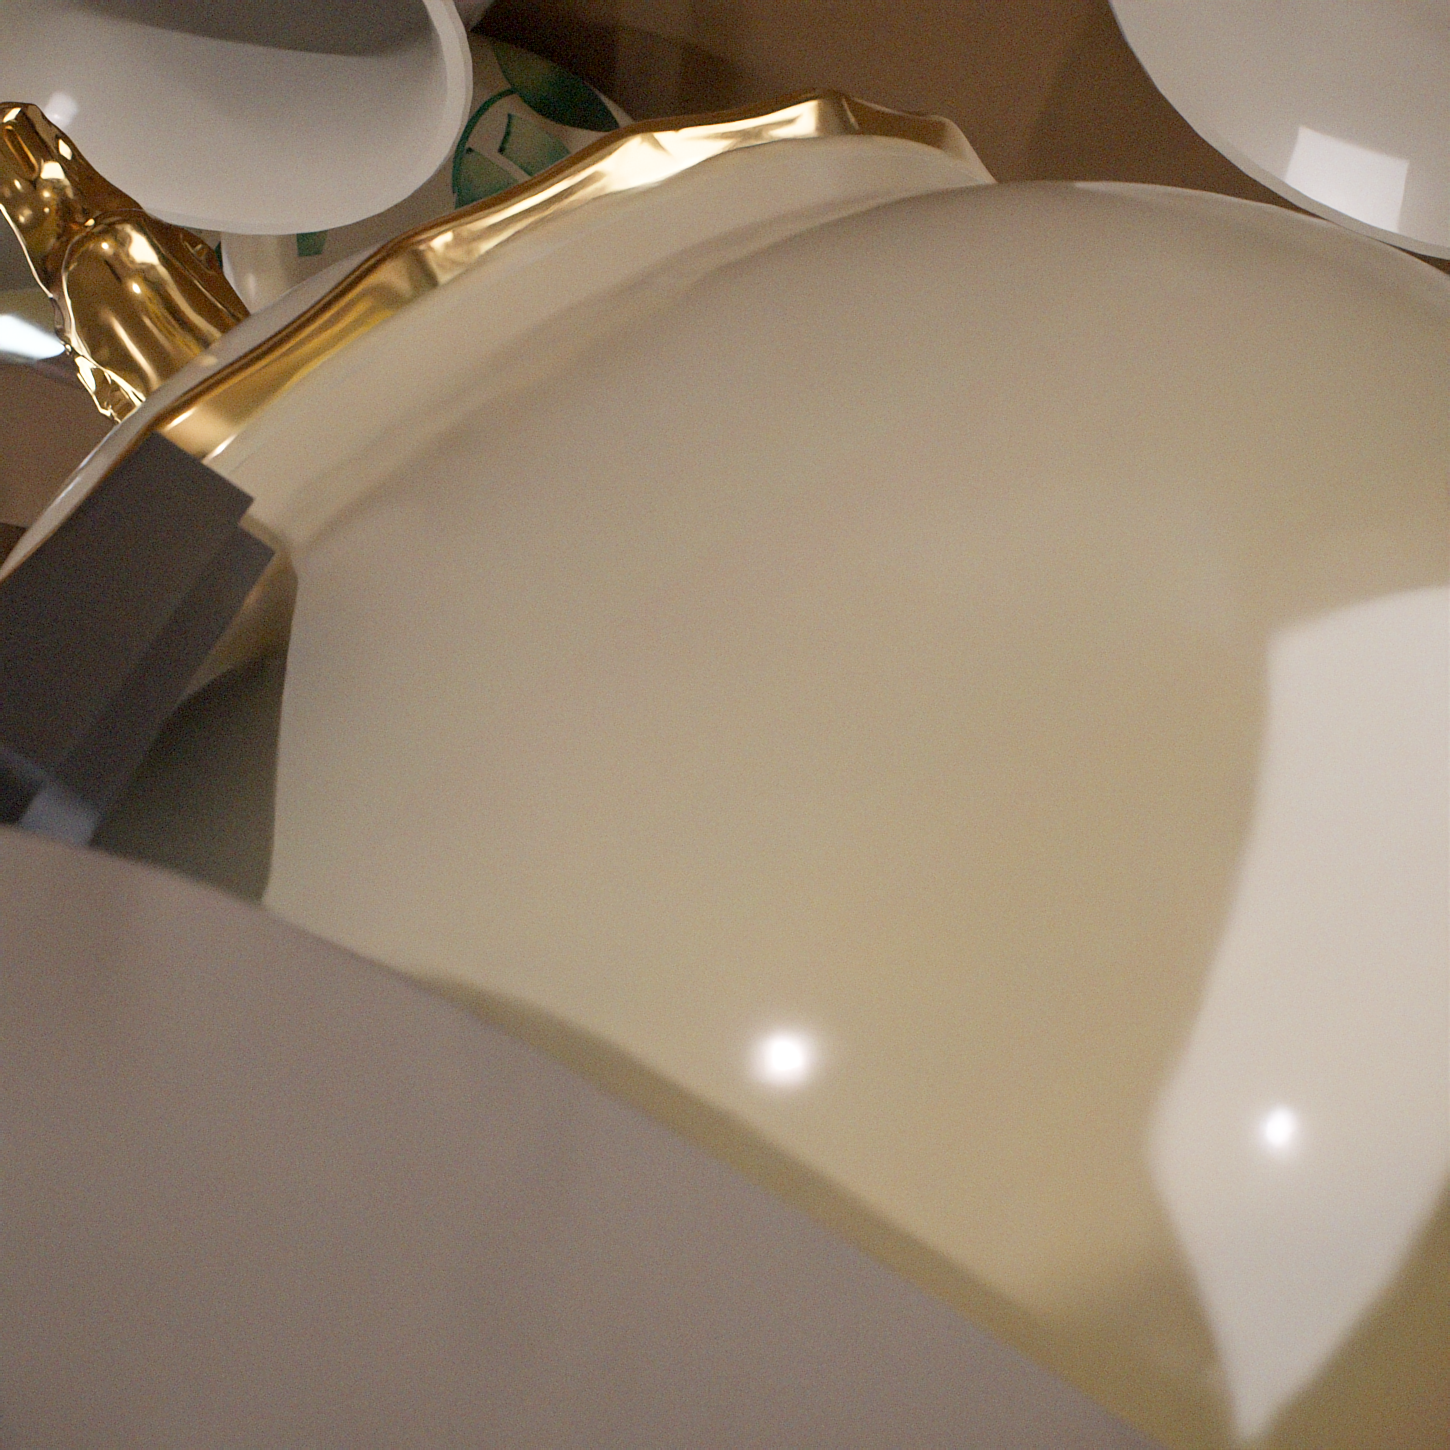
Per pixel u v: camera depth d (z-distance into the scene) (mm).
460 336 135
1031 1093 108
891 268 128
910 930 108
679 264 137
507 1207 53
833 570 114
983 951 108
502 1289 50
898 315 124
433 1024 57
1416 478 123
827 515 115
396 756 114
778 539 115
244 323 151
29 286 548
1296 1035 110
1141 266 128
